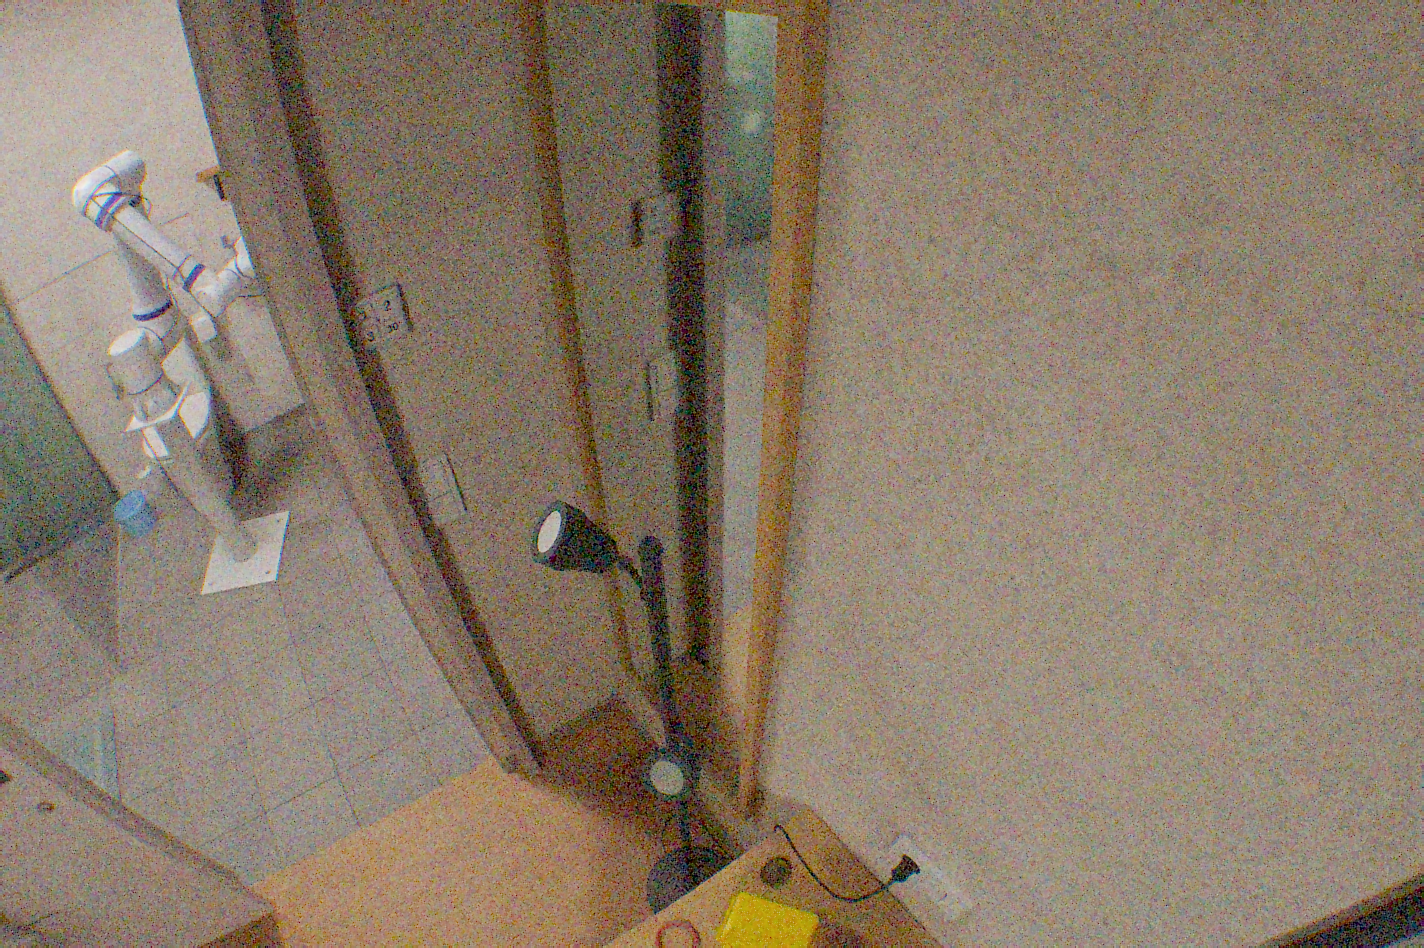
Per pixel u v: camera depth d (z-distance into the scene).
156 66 1.793
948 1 0.325
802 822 1.082
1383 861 0.264
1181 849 0.431
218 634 2.192
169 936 1.253
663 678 0.809
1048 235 0.356
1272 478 0.291
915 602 0.625
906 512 0.584
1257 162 0.232
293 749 1.889
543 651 1.684
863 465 0.606
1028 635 0.513
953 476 0.517
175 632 2.181
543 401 1.252
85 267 2.075
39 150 1.677
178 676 2.040
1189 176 0.266
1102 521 0.410
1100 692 0.464
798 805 1.149
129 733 1.841
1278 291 0.251
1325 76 0.183
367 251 0.880
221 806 1.708
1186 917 0.443
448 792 1.835
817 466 0.667
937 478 0.533
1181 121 0.255
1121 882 0.508
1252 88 0.215
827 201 0.496
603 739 1.984
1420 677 0.232
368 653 2.177
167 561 2.443
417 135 0.825
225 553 2.470
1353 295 0.217
